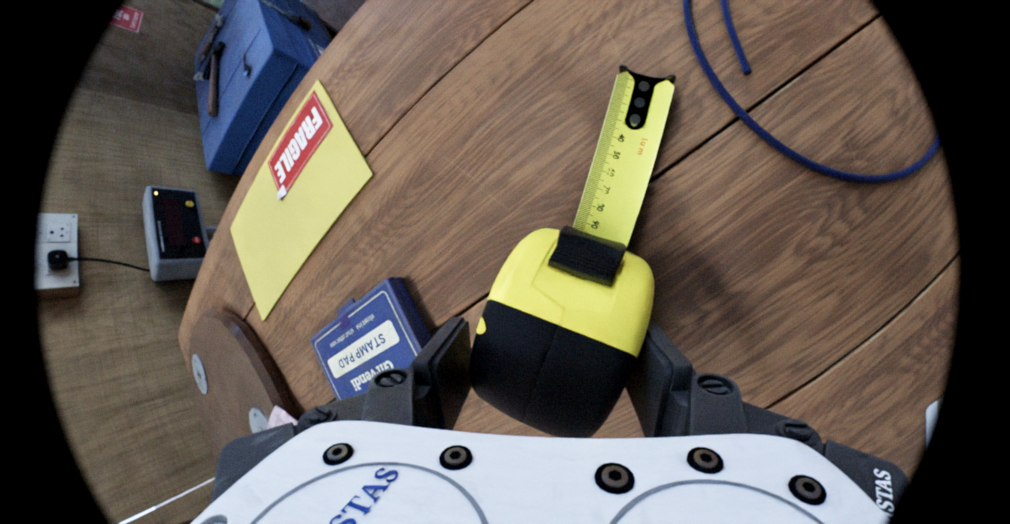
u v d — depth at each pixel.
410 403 0.066
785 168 0.121
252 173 0.288
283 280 0.265
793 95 0.115
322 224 0.237
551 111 0.166
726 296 0.138
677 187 0.144
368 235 0.222
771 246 0.128
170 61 0.746
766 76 0.119
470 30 0.181
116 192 0.469
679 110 0.140
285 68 0.623
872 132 0.098
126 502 0.255
